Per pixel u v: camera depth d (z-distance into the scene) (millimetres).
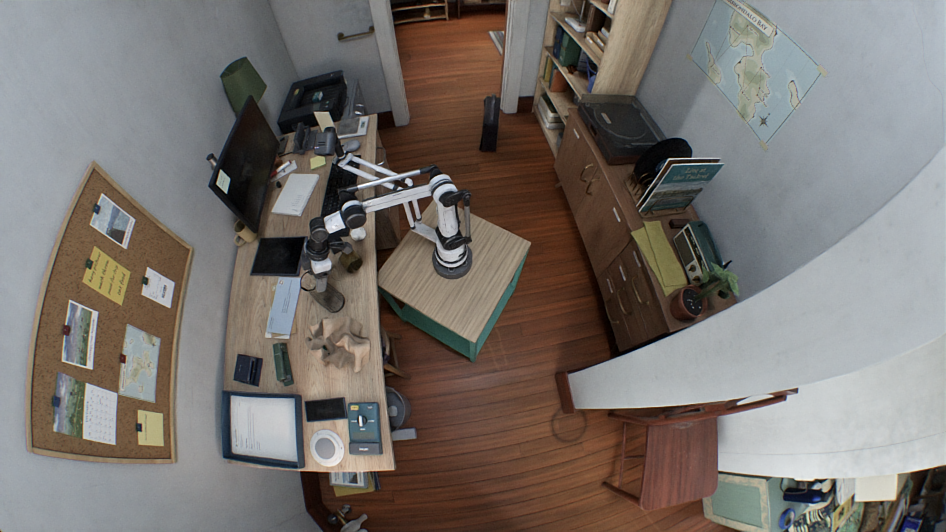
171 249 737
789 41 553
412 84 2848
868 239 178
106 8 285
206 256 939
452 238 1020
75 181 347
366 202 759
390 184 995
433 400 1567
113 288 473
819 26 405
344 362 909
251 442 783
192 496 528
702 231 1070
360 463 796
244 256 1121
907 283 117
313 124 1585
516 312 1798
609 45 1270
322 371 927
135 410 451
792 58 572
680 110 1265
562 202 2164
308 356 948
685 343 597
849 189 498
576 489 1326
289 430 816
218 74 979
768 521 666
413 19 3580
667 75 1276
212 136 989
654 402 725
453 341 1572
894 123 267
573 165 1738
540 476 1371
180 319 748
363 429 818
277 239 1148
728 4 737
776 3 525
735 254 1092
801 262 741
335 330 948
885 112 289
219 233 1036
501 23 3614
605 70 1411
